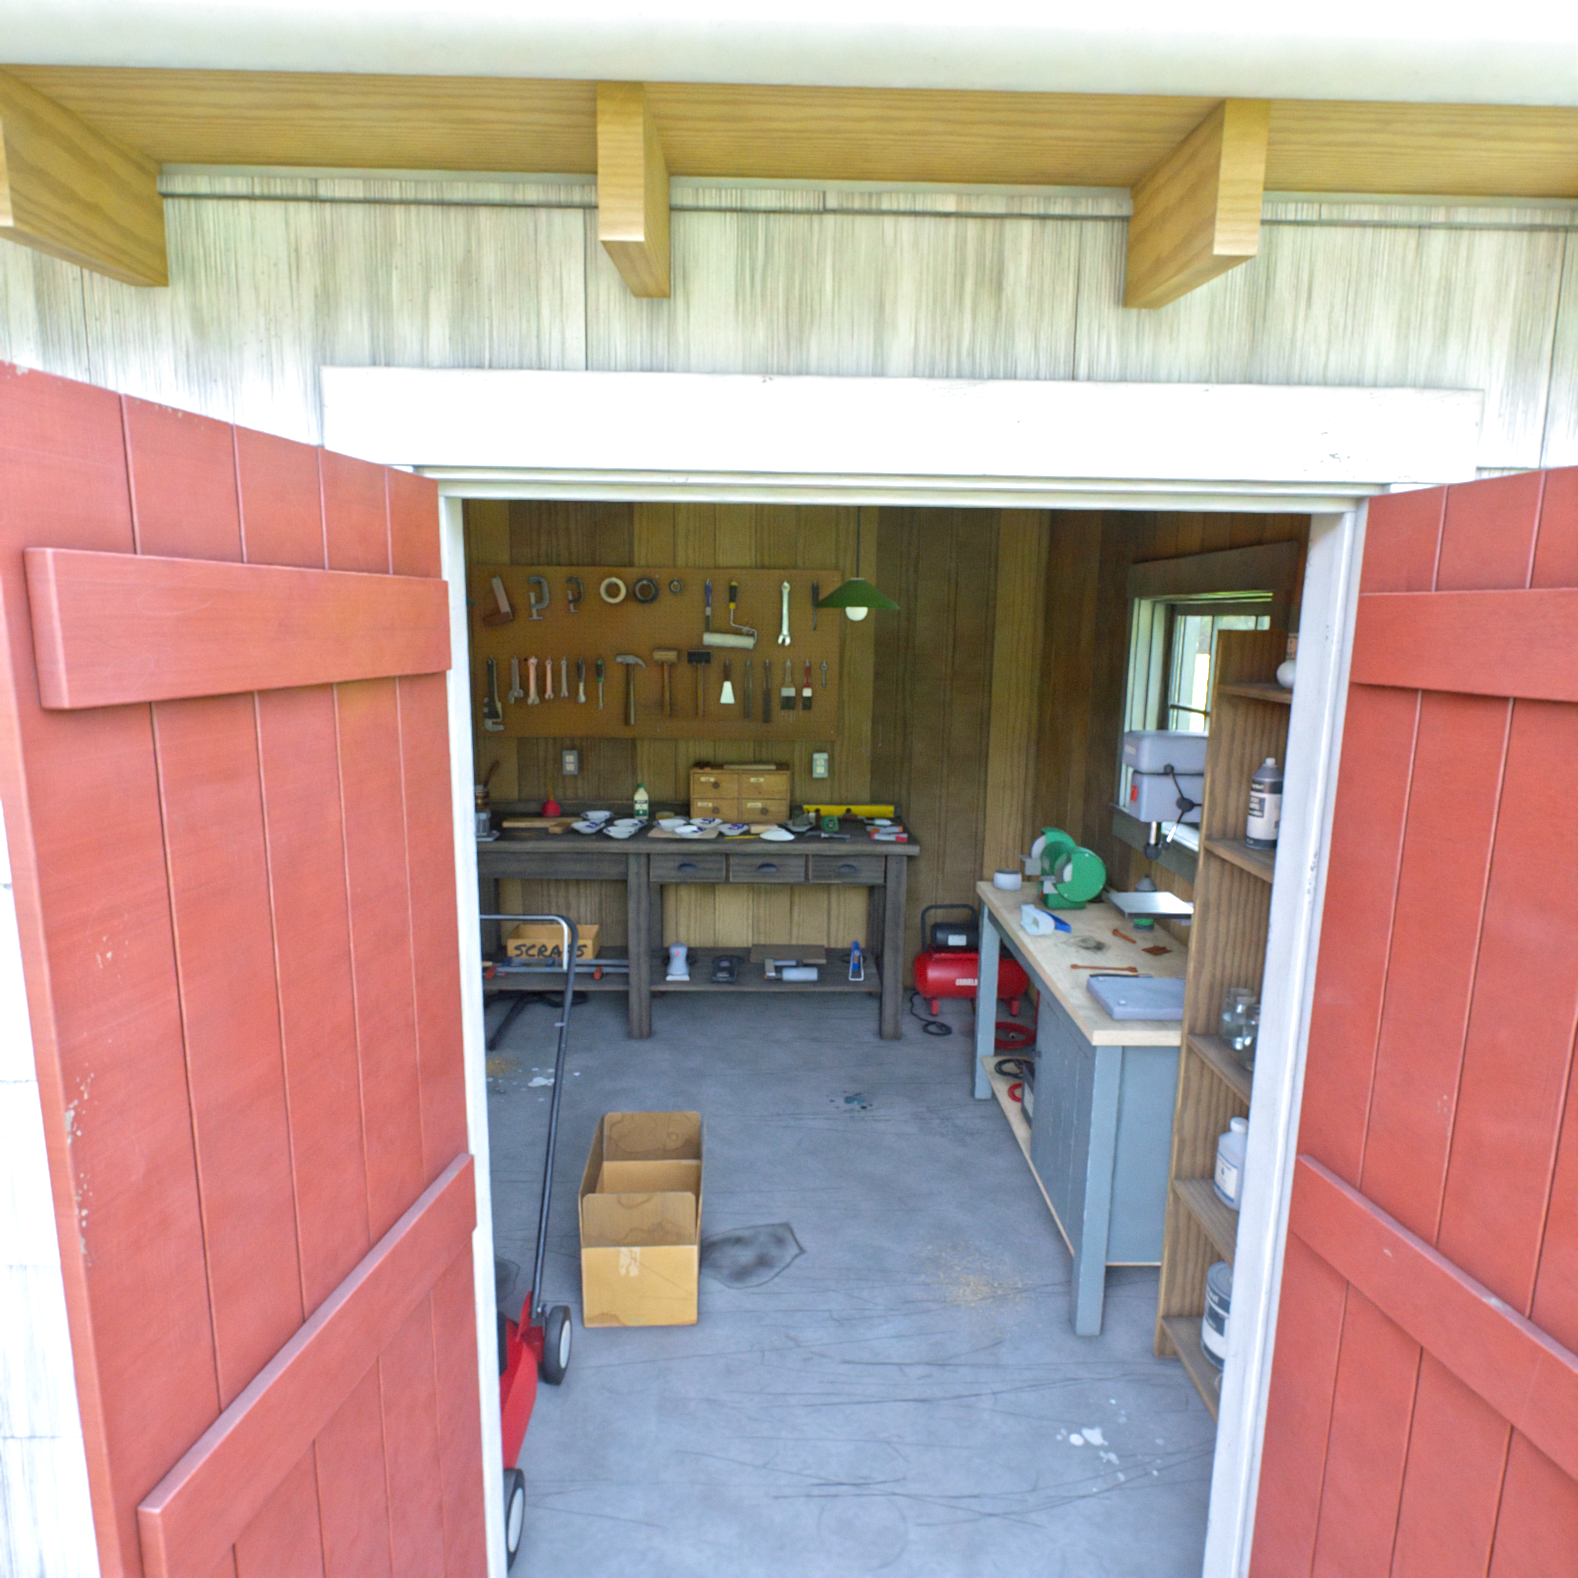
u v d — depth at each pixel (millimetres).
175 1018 827
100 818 744
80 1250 744
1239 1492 1583
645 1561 1964
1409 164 1125
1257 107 964
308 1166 1013
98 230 1080
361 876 1086
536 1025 4512
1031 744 4815
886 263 1221
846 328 1231
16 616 670
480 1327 1497
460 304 1217
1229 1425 1645
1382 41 796
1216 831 2288
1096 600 3973
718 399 1217
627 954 4776
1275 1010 1510
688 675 4698
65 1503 1501
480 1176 1526
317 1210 1031
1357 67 814
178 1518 823
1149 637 3521
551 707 4710
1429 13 783
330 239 1203
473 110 1019
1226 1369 1658
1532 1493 1048
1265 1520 1476
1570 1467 983
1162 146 1084
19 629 673
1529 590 1008
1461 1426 1133
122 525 753
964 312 1231
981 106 989
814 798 4840
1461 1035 1123
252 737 905
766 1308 2688
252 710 904
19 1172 1404
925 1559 1977
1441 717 1141
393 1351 1193
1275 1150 1483
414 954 1204
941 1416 2332
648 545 4612
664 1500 2100
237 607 848
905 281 1225
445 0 772
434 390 1209
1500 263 1237
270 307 1213
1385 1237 1210
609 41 796
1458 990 1126
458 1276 1353
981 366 1241
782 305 1225
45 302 1206
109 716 749
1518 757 1047
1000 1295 2753
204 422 831
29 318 1209
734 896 4919
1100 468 1241
